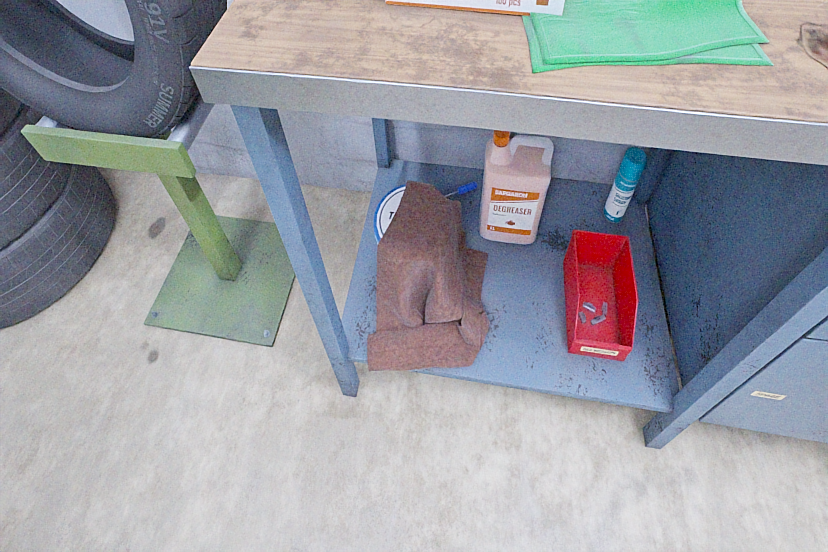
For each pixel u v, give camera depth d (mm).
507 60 462
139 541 1039
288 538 1036
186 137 894
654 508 1053
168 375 1257
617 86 435
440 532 1037
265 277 1413
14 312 1316
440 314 1055
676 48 461
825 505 1049
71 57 976
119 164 920
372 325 1123
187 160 890
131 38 1303
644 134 441
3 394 1239
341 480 1102
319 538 1035
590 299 1144
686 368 1027
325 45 485
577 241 1136
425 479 1099
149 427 1180
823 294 612
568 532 1031
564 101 430
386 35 492
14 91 857
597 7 505
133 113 850
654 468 1100
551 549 1014
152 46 731
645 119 429
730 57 455
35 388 1246
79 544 1039
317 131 1447
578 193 1343
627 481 1085
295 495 1085
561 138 1309
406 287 1048
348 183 1600
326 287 873
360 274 1205
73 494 1097
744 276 840
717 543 1012
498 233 1229
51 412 1208
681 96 425
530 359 1066
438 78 448
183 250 1478
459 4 511
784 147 425
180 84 788
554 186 1360
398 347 1063
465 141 1378
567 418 1170
